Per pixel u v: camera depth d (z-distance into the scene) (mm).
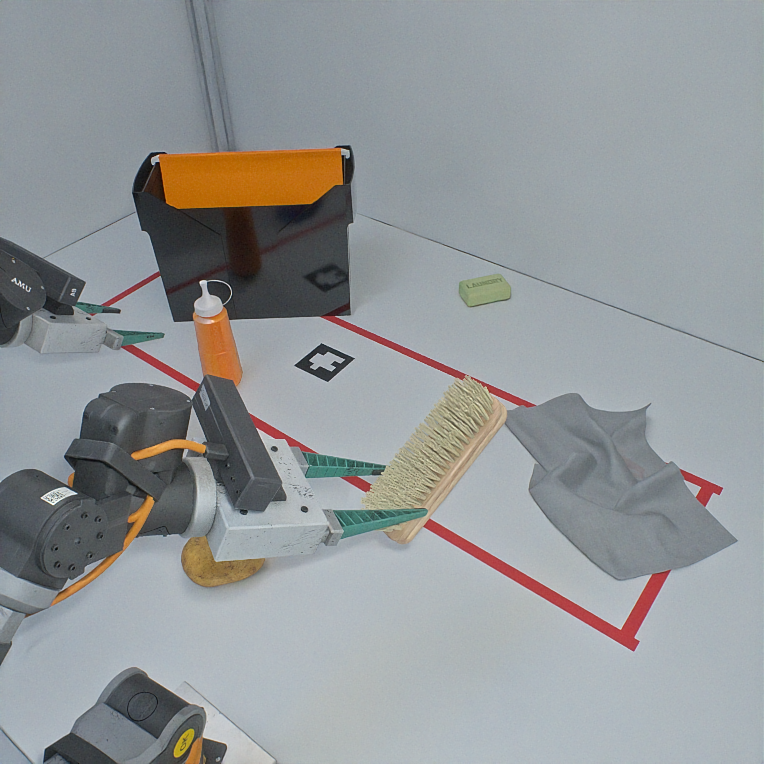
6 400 1221
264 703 833
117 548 519
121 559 982
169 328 1357
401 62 1370
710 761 776
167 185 1323
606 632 887
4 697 845
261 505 529
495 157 1357
